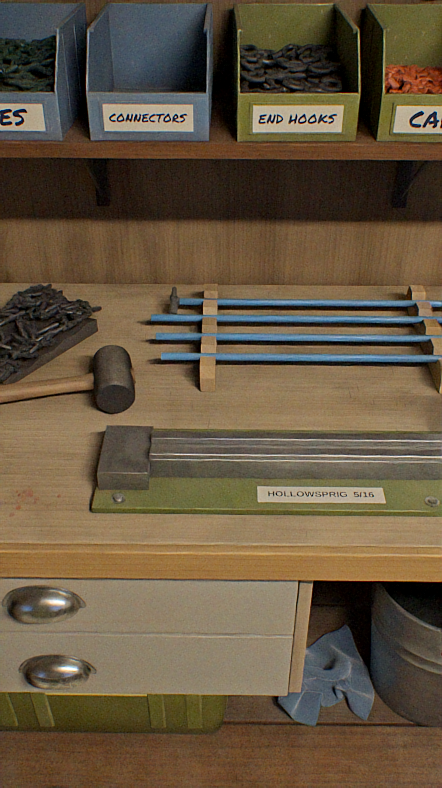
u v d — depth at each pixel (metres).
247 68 1.030
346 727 1.407
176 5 1.082
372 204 1.271
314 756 1.363
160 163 1.235
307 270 1.344
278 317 1.199
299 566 0.862
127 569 0.868
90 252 1.329
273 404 1.072
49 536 0.871
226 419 1.045
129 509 0.895
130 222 1.295
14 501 0.916
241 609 0.948
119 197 1.270
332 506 0.896
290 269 1.344
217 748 1.374
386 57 1.120
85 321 1.216
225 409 1.063
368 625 1.588
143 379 1.121
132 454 0.928
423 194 1.260
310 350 1.184
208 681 1.039
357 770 1.343
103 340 1.207
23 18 1.095
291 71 1.028
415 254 1.324
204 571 0.869
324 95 0.934
